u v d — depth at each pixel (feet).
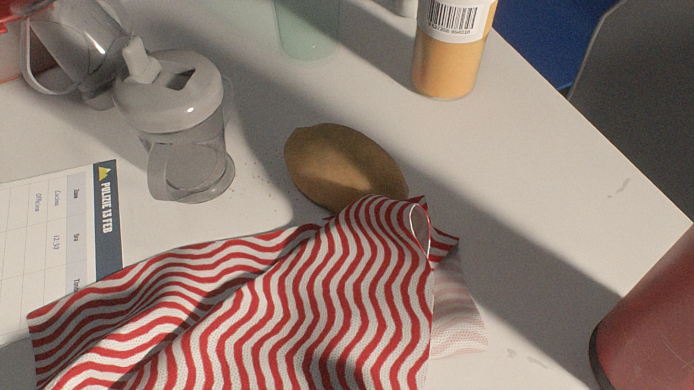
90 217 1.325
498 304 1.191
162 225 1.317
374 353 1.060
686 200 2.295
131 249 1.272
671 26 2.167
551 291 1.213
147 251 1.269
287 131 1.527
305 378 1.051
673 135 2.305
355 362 1.057
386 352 1.057
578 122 1.563
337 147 1.266
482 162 1.460
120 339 1.026
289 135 1.517
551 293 1.210
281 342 1.101
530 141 1.512
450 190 1.396
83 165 1.438
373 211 1.121
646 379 0.937
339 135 1.298
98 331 1.122
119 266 1.238
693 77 2.160
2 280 1.212
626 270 1.250
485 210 1.356
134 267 1.235
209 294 1.177
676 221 1.341
